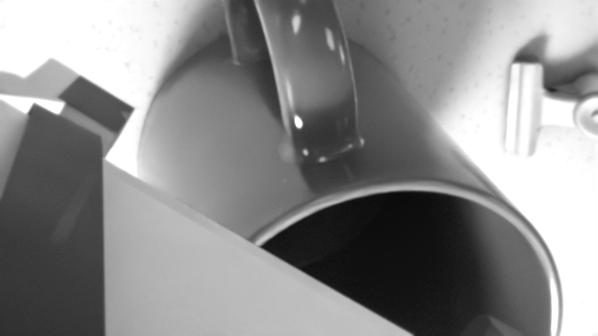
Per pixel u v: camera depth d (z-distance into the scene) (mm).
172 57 242
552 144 283
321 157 169
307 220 271
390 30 253
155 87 245
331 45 162
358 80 208
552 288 181
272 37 162
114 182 83
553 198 293
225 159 187
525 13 261
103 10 233
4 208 57
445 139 192
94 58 238
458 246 230
